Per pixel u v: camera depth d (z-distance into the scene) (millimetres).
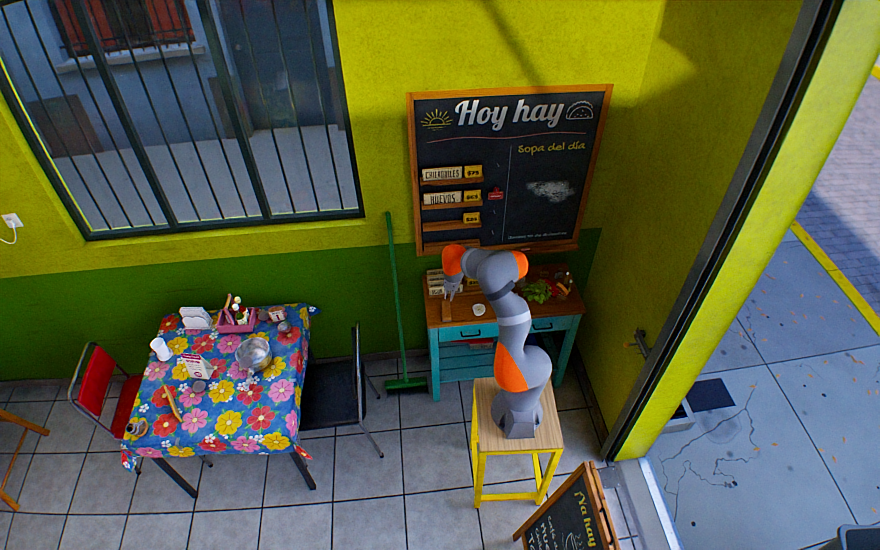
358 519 2558
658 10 1882
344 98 2050
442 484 2703
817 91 1199
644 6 1866
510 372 1881
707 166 1690
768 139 1331
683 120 1811
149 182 2196
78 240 2309
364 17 1779
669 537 2473
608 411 2818
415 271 2753
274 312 2530
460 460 2804
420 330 3138
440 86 2010
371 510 2595
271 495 2638
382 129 2114
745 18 1392
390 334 3127
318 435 2907
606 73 2056
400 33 1838
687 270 1883
